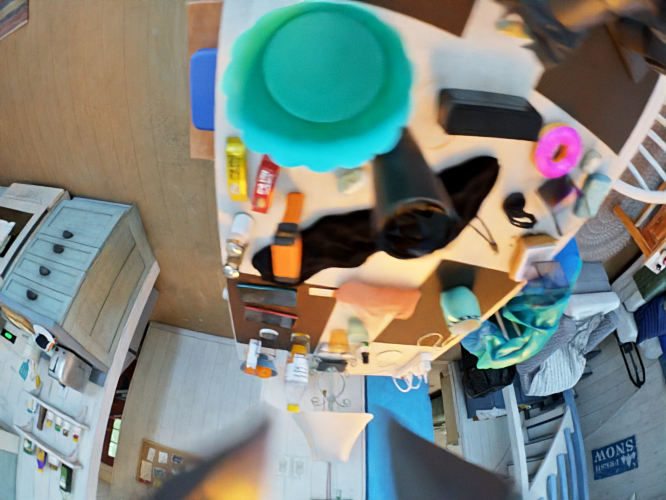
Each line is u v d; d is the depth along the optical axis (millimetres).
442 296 634
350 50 295
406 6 246
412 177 254
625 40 167
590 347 1655
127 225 1346
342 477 1200
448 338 910
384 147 282
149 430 1871
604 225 1419
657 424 1169
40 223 1031
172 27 730
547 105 318
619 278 1788
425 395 1638
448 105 306
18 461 494
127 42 728
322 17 262
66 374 850
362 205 493
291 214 429
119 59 776
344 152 319
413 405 1577
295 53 298
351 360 1043
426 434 1455
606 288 1559
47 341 788
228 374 2499
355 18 262
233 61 221
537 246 500
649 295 1410
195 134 679
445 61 299
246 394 2416
